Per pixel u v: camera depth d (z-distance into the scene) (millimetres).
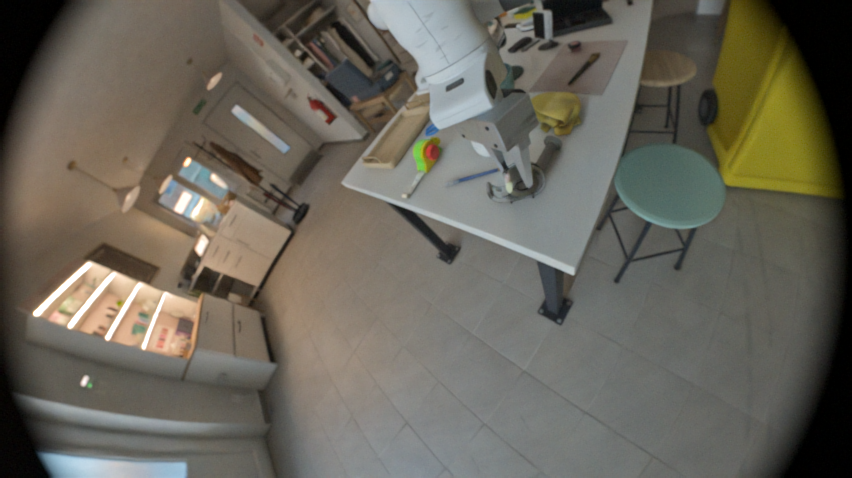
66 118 608
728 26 343
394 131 796
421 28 158
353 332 1500
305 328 1850
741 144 438
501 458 716
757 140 367
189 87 2176
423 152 524
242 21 1538
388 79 2049
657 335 606
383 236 1784
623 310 720
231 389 1583
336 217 2423
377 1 147
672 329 579
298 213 3207
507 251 1143
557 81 446
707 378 437
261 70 2510
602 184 297
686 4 936
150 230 2428
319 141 4341
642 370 591
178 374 1239
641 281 717
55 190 769
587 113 364
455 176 497
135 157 1906
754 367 340
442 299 1236
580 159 337
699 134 714
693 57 816
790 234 353
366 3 2456
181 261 2532
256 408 1599
